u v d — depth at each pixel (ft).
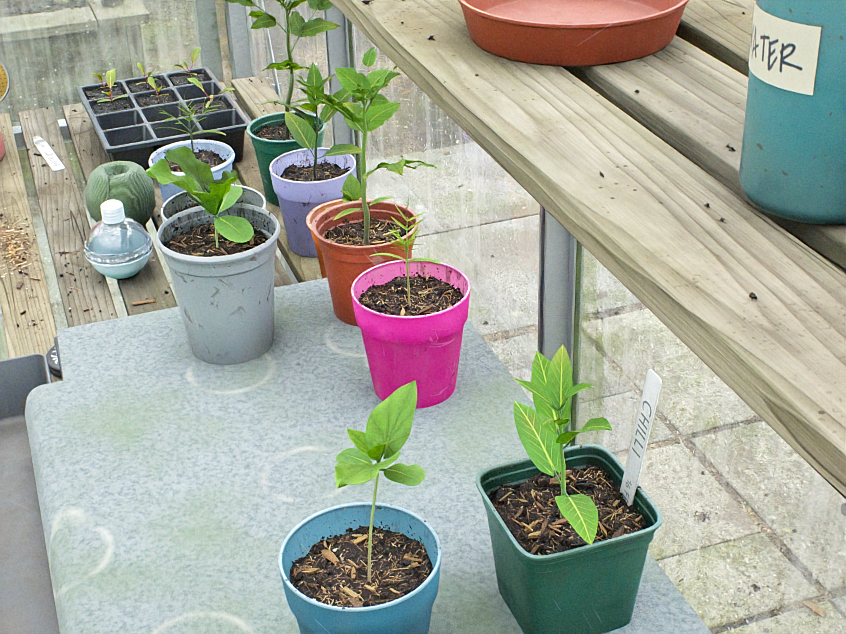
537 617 2.472
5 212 4.877
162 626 2.610
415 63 1.962
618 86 1.826
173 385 3.378
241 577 2.729
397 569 2.373
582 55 1.876
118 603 2.672
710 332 1.254
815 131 1.364
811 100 1.351
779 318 1.258
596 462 2.650
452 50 1.971
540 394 2.394
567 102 1.770
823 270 1.338
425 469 3.033
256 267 3.324
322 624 2.259
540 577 2.400
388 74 3.332
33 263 4.510
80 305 4.242
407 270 3.174
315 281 3.842
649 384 2.446
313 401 3.293
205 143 4.583
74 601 2.687
